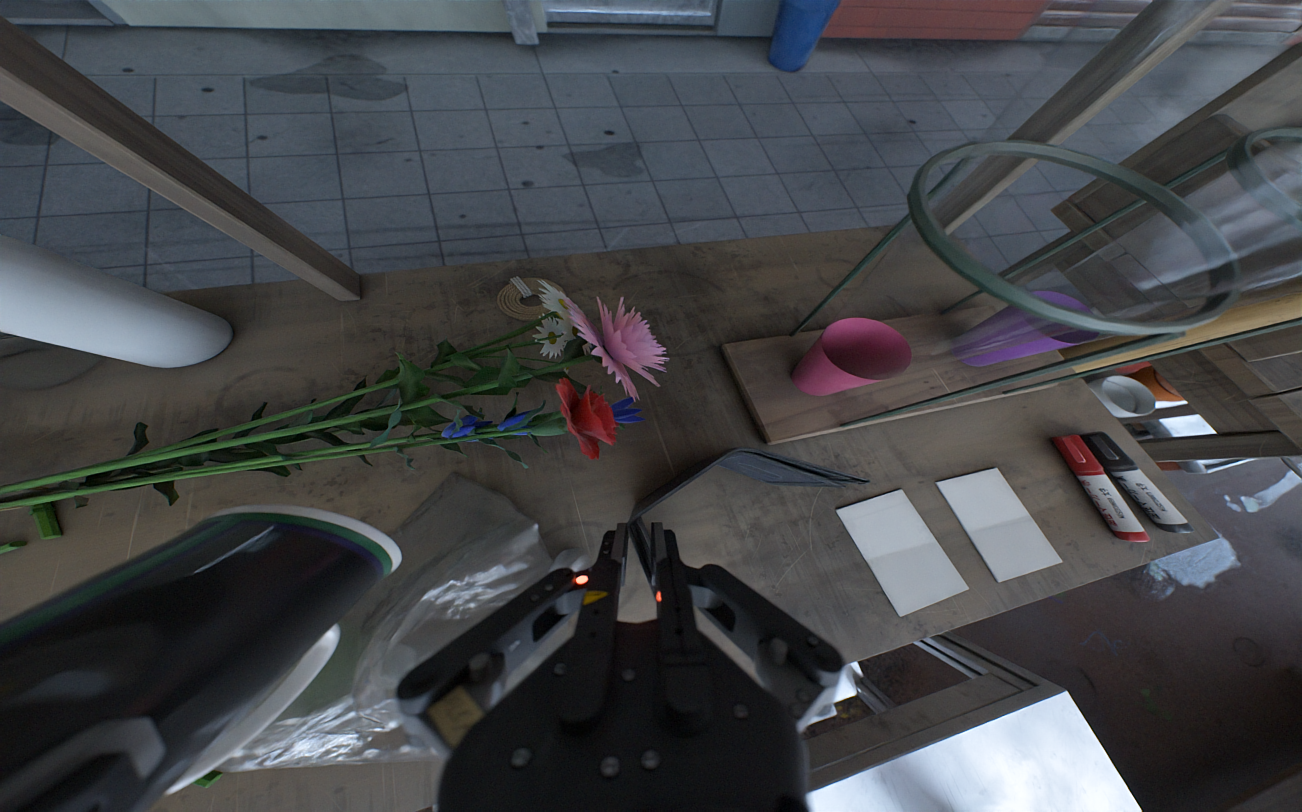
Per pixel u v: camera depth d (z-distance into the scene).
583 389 0.220
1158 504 0.282
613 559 0.133
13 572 0.208
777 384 0.294
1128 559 0.277
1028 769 0.314
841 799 0.294
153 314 0.231
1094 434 0.303
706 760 0.064
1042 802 0.306
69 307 0.200
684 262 0.356
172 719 0.075
